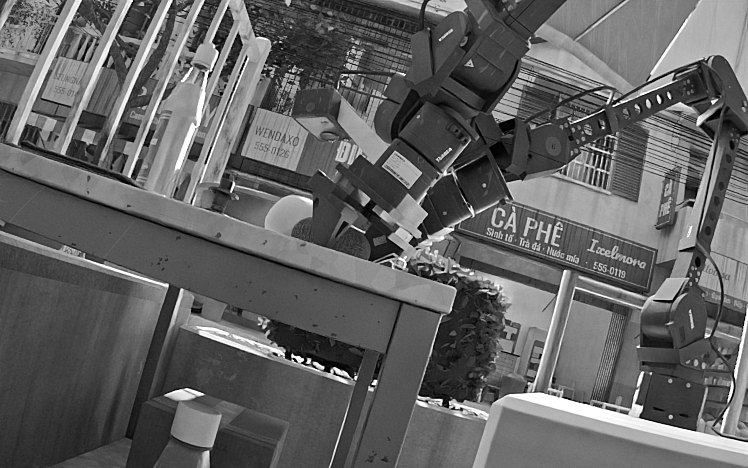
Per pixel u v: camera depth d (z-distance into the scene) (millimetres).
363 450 414
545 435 71
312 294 436
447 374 1568
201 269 436
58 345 902
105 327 1084
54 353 893
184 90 750
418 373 424
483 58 538
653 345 836
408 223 573
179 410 590
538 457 70
